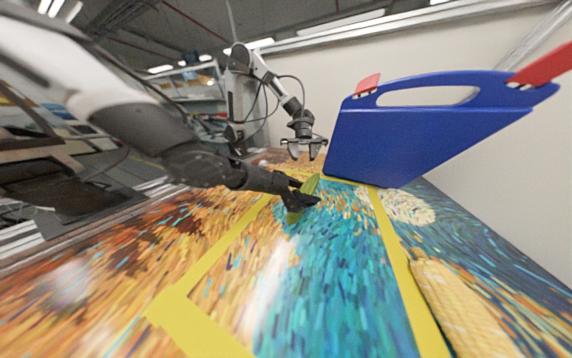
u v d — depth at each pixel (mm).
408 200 327
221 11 2002
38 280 158
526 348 118
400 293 153
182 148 113
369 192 359
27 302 140
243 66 287
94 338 118
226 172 133
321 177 442
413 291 155
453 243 216
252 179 147
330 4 1839
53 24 74
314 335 122
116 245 202
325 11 1963
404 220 263
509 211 233
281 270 173
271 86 322
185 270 171
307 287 156
